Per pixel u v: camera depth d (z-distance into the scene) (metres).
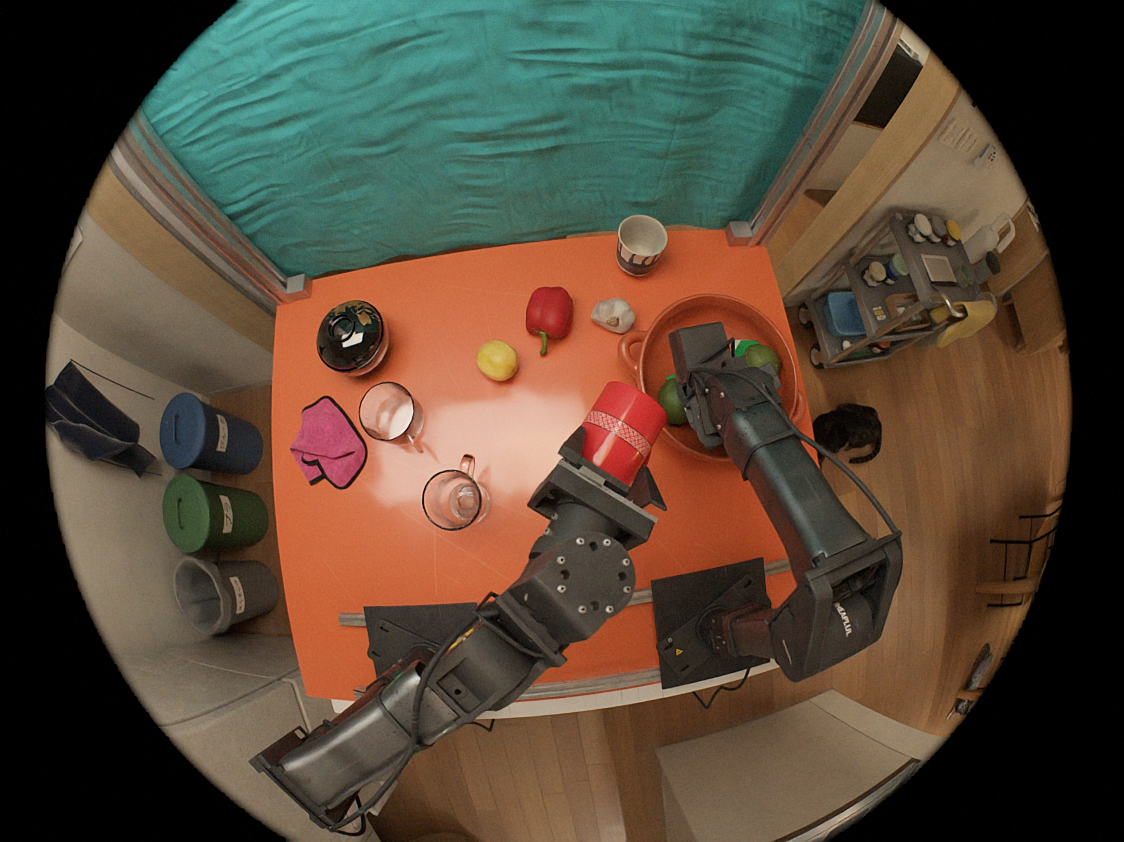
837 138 0.519
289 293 0.786
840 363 1.513
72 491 0.689
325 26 0.321
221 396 1.651
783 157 0.646
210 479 1.573
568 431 0.771
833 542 0.309
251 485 1.577
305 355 0.797
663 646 0.664
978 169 0.695
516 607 0.331
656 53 0.443
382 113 0.485
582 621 0.285
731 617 0.524
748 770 1.051
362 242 0.757
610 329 0.788
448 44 0.403
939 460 1.609
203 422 1.212
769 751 1.127
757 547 0.731
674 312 0.727
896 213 0.994
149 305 0.880
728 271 0.835
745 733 1.314
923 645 1.427
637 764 1.369
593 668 0.689
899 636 1.447
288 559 0.719
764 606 0.533
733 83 0.494
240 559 1.513
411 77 0.443
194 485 1.165
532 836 1.279
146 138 0.310
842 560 0.290
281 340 0.803
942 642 1.419
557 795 1.336
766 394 0.408
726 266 0.838
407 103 0.483
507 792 1.337
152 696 0.490
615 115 0.555
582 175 0.680
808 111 0.530
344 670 0.679
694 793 1.007
